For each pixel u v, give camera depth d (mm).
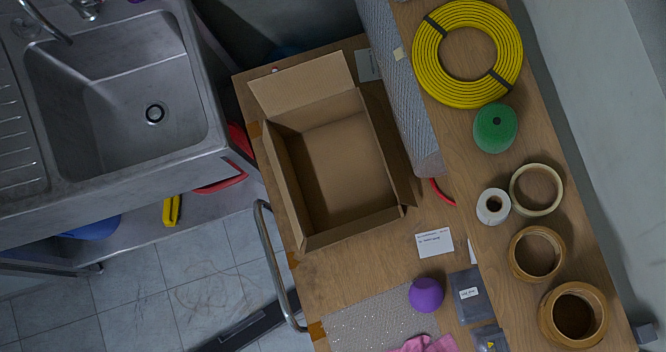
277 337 2330
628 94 785
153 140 1786
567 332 949
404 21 1029
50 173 1552
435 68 1003
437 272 1585
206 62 1625
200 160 1582
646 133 770
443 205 1613
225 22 1956
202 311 2345
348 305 1572
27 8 1328
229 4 1875
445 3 1034
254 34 2075
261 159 1632
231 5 1883
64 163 1595
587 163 1035
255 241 2387
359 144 1634
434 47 1008
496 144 935
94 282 2363
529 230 925
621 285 1075
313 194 1613
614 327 950
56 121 1630
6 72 1598
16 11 1610
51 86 1671
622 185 910
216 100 1594
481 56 1019
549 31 1006
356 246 1596
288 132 1605
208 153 1560
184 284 2361
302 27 2134
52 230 1722
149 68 1820
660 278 886
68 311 2346
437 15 1017
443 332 1561
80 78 1776
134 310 2346
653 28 706
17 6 1595
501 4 1033
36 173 1558
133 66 1806
